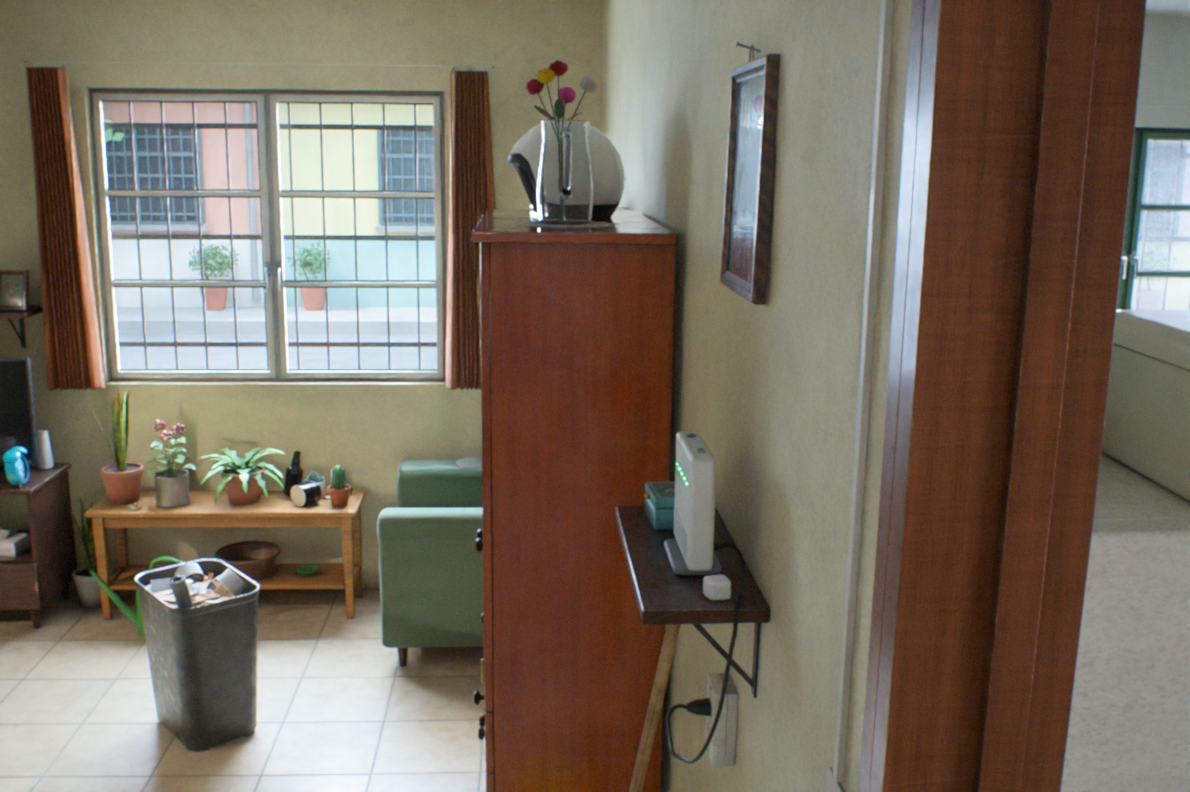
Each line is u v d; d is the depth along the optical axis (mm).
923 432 879
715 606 1396
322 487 4602
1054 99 819
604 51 4309
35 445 4385
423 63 4433
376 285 4632
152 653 3600
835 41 1102
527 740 2320
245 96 4438
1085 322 869
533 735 2319
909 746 936
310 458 4737
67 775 3362
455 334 4590
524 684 2293
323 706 3830
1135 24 823
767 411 1419
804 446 1231
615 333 2153
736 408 1627
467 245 4535
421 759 3506
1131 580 1078
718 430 1779
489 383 2159
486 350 2145
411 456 4765
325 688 3960
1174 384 1189
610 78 4008
